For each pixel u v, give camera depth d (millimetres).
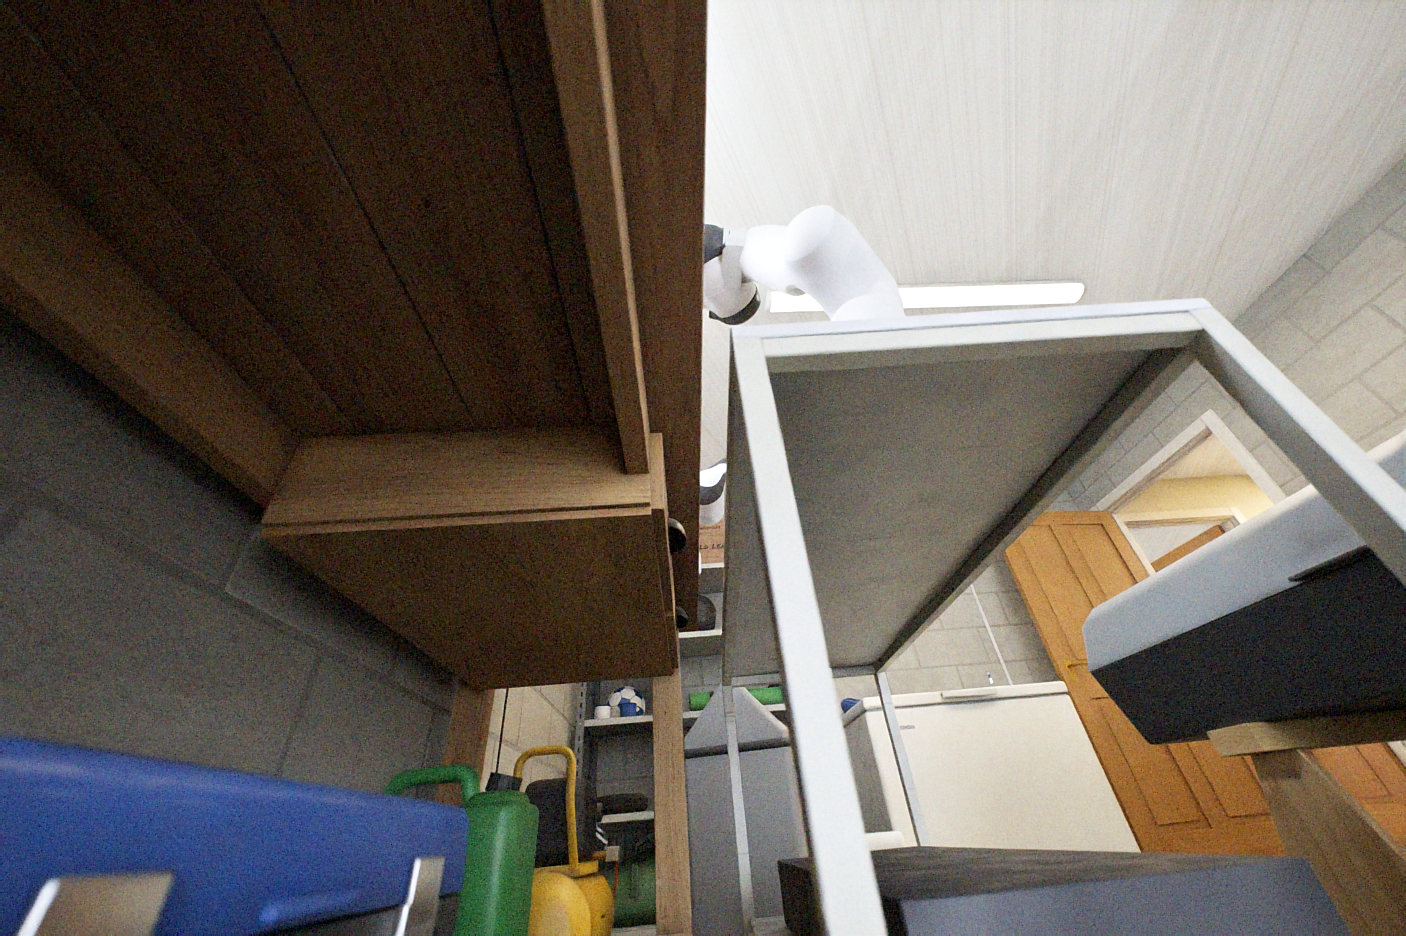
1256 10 1666
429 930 325
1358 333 2269
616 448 698
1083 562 3361
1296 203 2234
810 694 281
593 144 356
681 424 738
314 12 356
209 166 427
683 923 1007
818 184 2001
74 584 498
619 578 796
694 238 512
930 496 705
